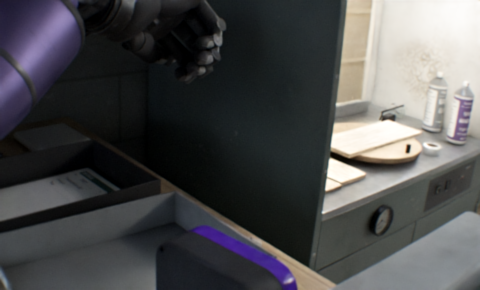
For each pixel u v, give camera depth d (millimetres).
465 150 1603
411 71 1885
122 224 863
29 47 591
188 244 473
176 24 932
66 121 1417
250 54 1221
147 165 1671
